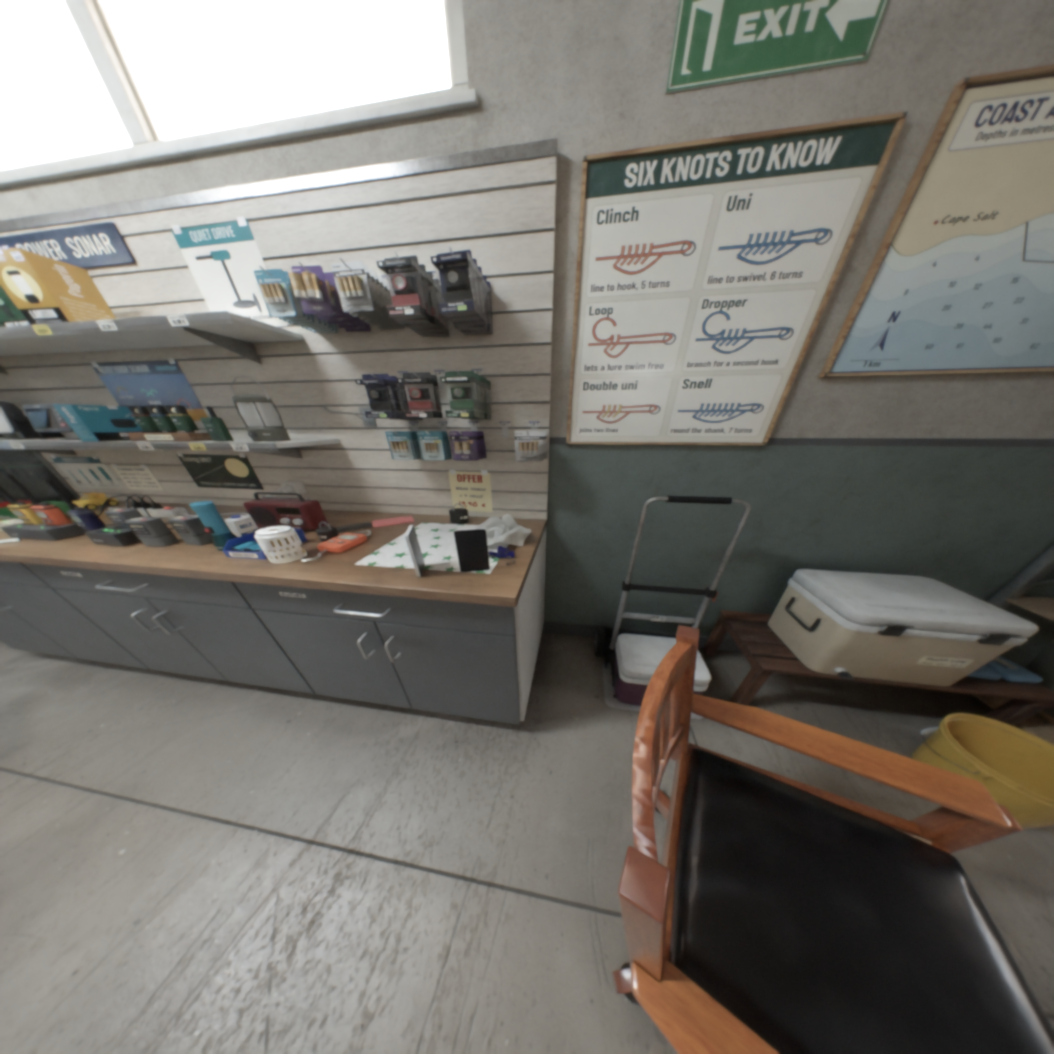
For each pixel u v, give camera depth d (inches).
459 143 27.28
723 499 34.87
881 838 20.44
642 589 44.41
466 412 32.35
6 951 24.83
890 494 37.79
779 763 38.28
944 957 15.78
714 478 40.08
